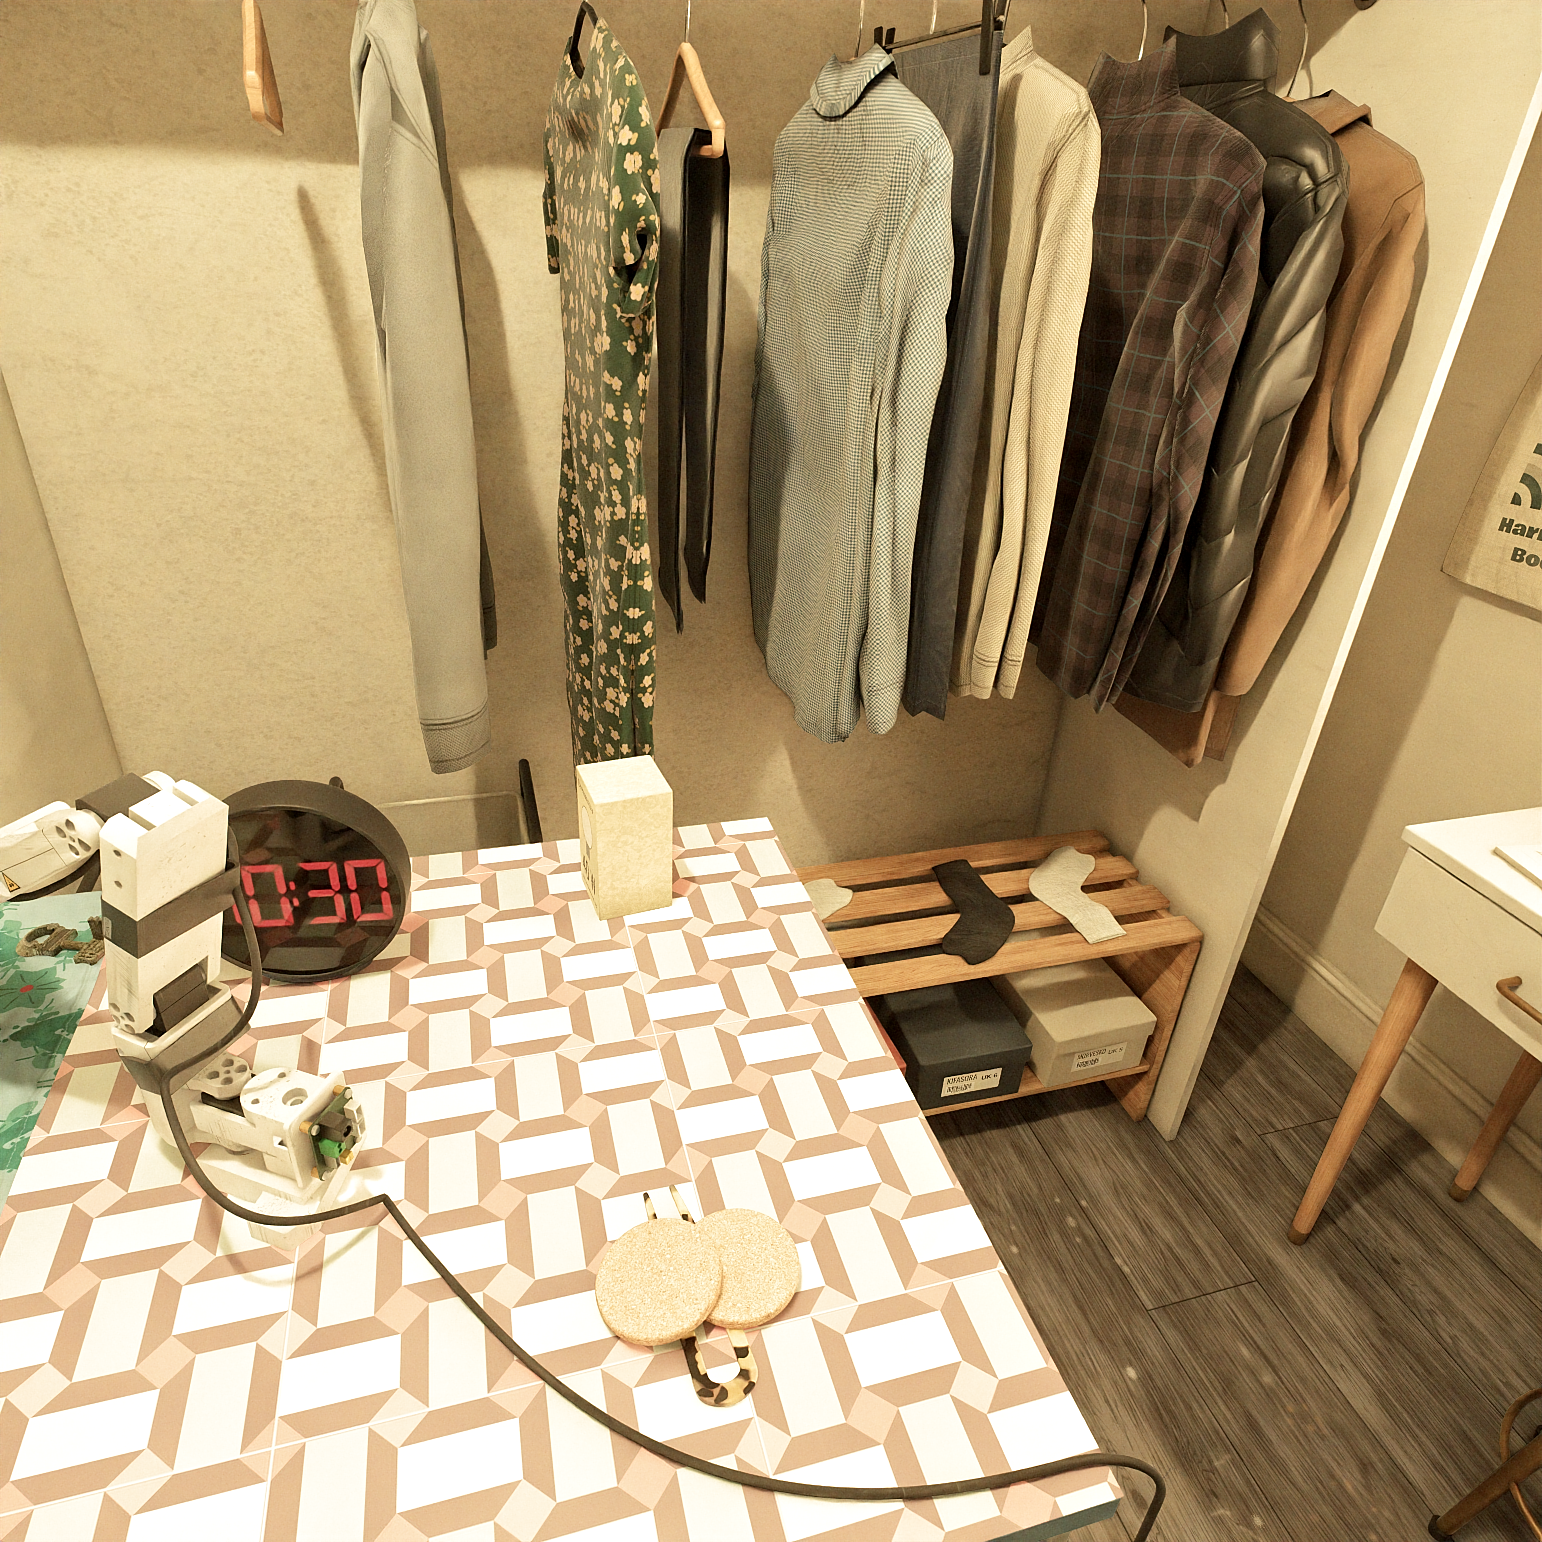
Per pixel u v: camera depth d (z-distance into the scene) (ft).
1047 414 3.446
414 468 3.014
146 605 4.631
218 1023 1.873
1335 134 3.728
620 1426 1.589
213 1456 1.542
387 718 5.208
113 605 4.593
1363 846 6.151
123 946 1.640
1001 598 3.807
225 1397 1.617
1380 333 3.693
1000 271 3.612
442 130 3.330
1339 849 6.327
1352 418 3.846
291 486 4.558
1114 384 3.911
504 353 4.534
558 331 4.552
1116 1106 5.982
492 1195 1.960
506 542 4.942
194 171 3.924
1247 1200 5.451
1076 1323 4.807
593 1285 1.809
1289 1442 4.382
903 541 3.571
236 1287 1.776
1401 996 4.418
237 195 3.997
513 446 4.736
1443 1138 5.747
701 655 5.527
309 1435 1.574
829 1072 2.273
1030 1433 1.624
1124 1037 5.473
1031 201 3.278
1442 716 5.563
